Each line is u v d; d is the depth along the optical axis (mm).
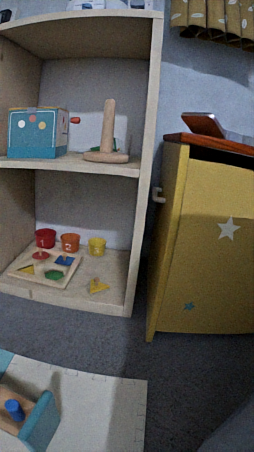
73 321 563
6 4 595
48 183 822
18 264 692
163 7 574
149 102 417
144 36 453
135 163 563
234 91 658
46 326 532
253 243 405
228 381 394
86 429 289
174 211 404
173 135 439
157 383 404
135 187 793
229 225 399
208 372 424
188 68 655
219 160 691
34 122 508
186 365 448
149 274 706
